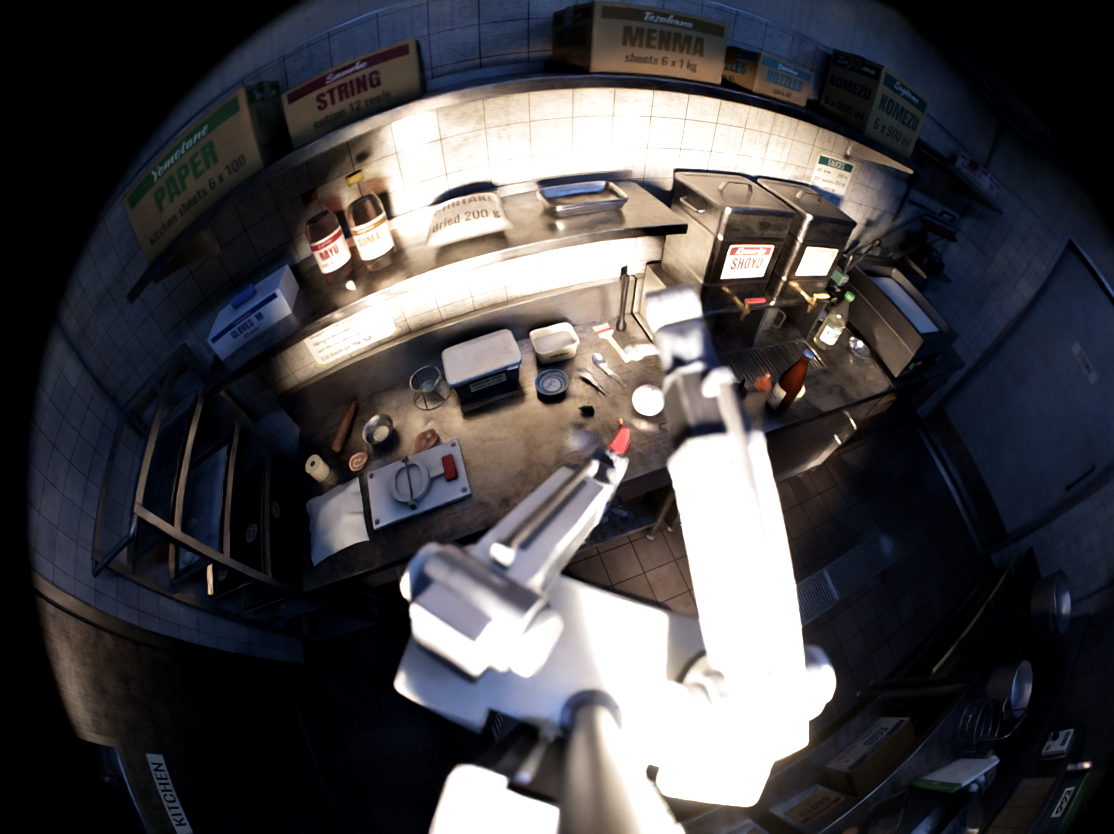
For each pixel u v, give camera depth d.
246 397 0.812
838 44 0.311
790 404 1.118
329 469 0.957
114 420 0.388
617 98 0.551
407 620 1.545
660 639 0.542
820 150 0.750
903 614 1.623
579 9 0.227
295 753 0.904
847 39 0.275
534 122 0.566
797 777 1.117
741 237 0.764
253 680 0.889
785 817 0.949
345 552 0.862
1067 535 0.954
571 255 0.978
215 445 0.748
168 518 0.458
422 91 0.306
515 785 0.568
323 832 0.739
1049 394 1.002
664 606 1.638
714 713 0.352
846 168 0.818
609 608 0.558
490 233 0.637
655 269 1.051
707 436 0.391
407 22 0.191
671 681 0.516
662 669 0.523
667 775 0.476
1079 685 0.419
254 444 0.974
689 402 0.404
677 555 1.735
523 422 1.040
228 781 0.473
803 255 0.866
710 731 0.343
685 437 0.421
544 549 0.475
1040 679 0.737
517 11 0.259
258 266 0.531
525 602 0.390
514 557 0.449
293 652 1.241
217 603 0.736
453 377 0.991
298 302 0.566
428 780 1.243
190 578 0.732
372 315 0.865
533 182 0.714
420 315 0.950
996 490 1.615
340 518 0.862
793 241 0.832
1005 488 1.531
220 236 0.383
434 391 1.047
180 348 0.463
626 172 0.760
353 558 0.858
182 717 0.433
